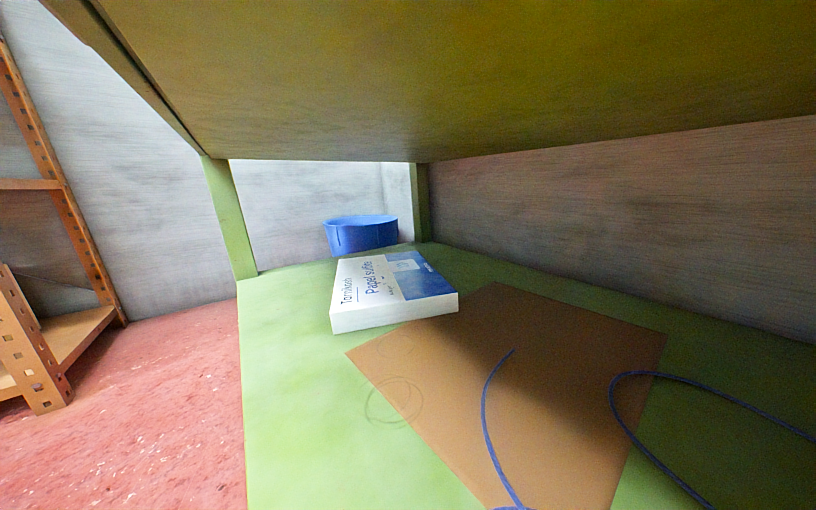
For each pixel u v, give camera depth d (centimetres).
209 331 76.8
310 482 20.4
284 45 11.9
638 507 18.2
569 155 56.2
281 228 104.8
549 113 26.1
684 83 18.6
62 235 72.1
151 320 84.3
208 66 13.7
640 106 24.5
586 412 25.7
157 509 34.5
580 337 37.7
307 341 38.8
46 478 38.6
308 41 11.6
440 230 98.6
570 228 59.3
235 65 13.7
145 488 36.9
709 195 40.9
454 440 23.3
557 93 19.9
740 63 15.4
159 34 10.7
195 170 86.1
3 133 63.9
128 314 82.9
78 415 49.3
